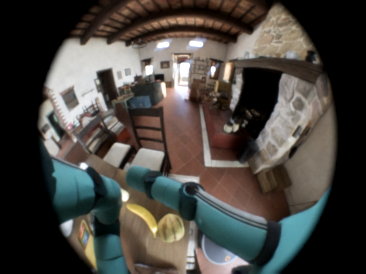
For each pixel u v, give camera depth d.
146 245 0.118
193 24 1.837
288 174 0.641
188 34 2.807
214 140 1.364
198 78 5.267
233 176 1.060
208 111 1.898
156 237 0.152
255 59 0.665
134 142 1.430
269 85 1.017
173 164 1.182
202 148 1.458
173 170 1.110
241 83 1.486
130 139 1.479
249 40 1.297
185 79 10.240
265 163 0.809
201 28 2.014
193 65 4.646
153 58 4.213
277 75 0.482
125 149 0.749
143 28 1.562
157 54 4.078
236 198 0.811
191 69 4.769
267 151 0.801
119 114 2.361
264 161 0.829
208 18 1.098
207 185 0.974
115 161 0.608
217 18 0.989
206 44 3.486
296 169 0.466
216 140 1.360
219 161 1.265
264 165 0.856
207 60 4.280
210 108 1.902
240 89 1.577
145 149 0.791
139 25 1.106
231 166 1.193
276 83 0.786
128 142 1.411
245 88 1.497
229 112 1.962
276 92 0.865
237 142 1.343
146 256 0.084
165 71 5.021
